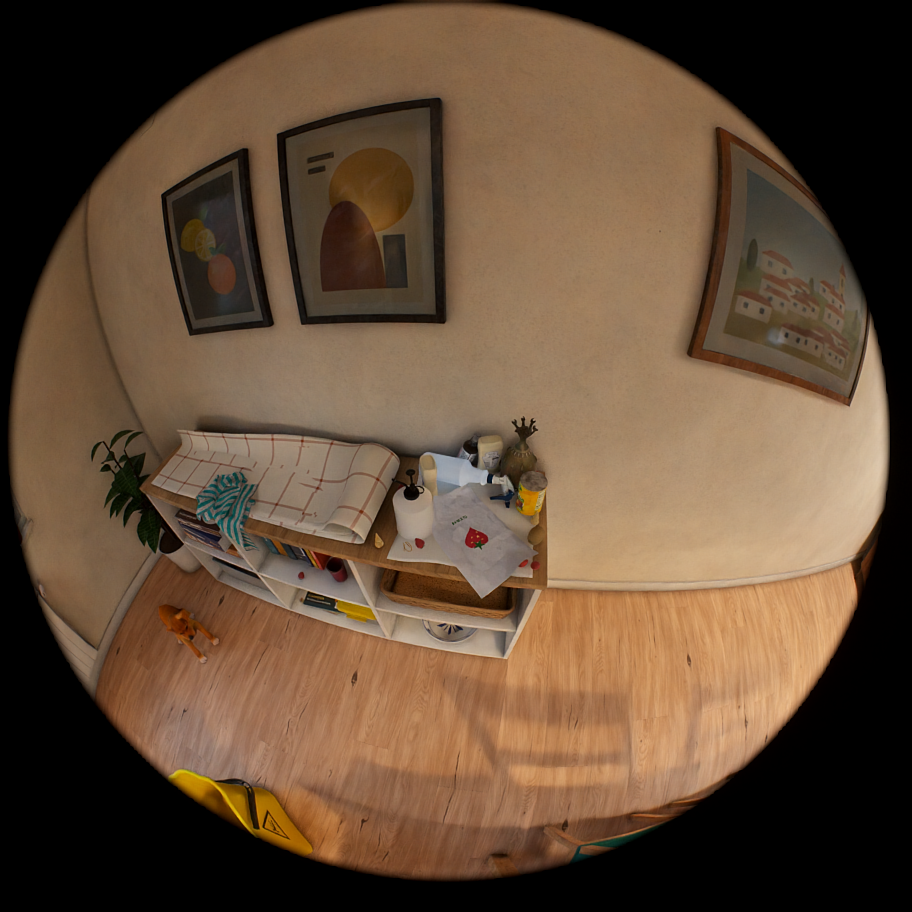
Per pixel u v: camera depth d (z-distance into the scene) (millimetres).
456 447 1060
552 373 843
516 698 1075
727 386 733
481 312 780
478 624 975
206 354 1006
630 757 771
